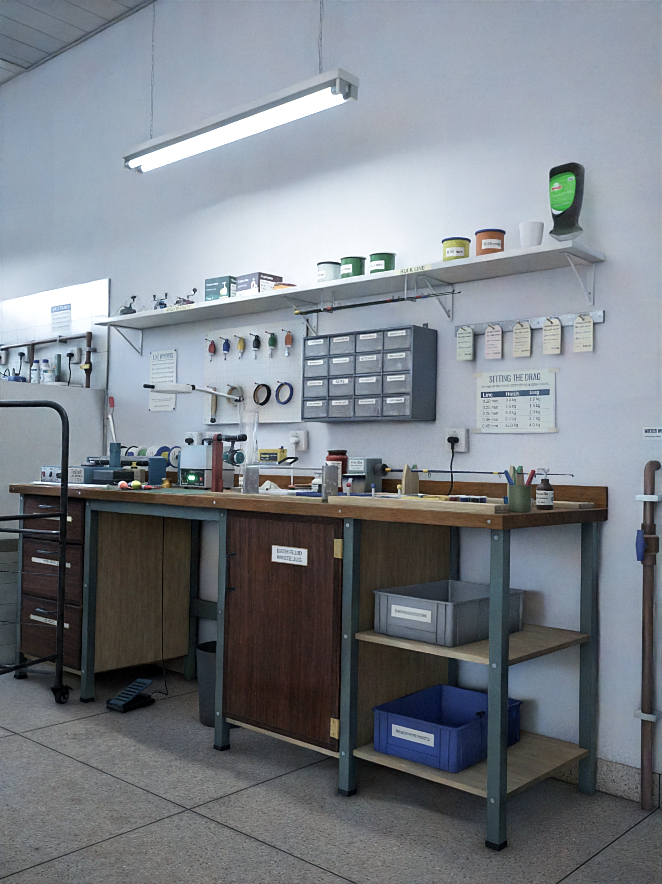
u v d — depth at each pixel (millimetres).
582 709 2748
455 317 3192
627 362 2754
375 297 3448
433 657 3020
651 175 2720
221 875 2152
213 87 4150
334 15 3638
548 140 2961
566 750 2720
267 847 2311
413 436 3304
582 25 2890
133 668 4245
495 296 3082
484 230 2897
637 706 2703
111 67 4727
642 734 2626
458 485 3139
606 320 2804
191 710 3554
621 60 2796
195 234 4210
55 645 3791
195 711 3541
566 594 2870
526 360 2992
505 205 3065
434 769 2526
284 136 3818
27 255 5274
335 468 2824
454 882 2140
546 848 2340
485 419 3088
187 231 4252
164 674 3837
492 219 3099
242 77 4013
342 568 2713
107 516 3718
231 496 3054
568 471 2877
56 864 2195
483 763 2586
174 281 4310
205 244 4158
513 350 2995
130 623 3807
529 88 3015
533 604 2949
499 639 2330
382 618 2677
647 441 2704
